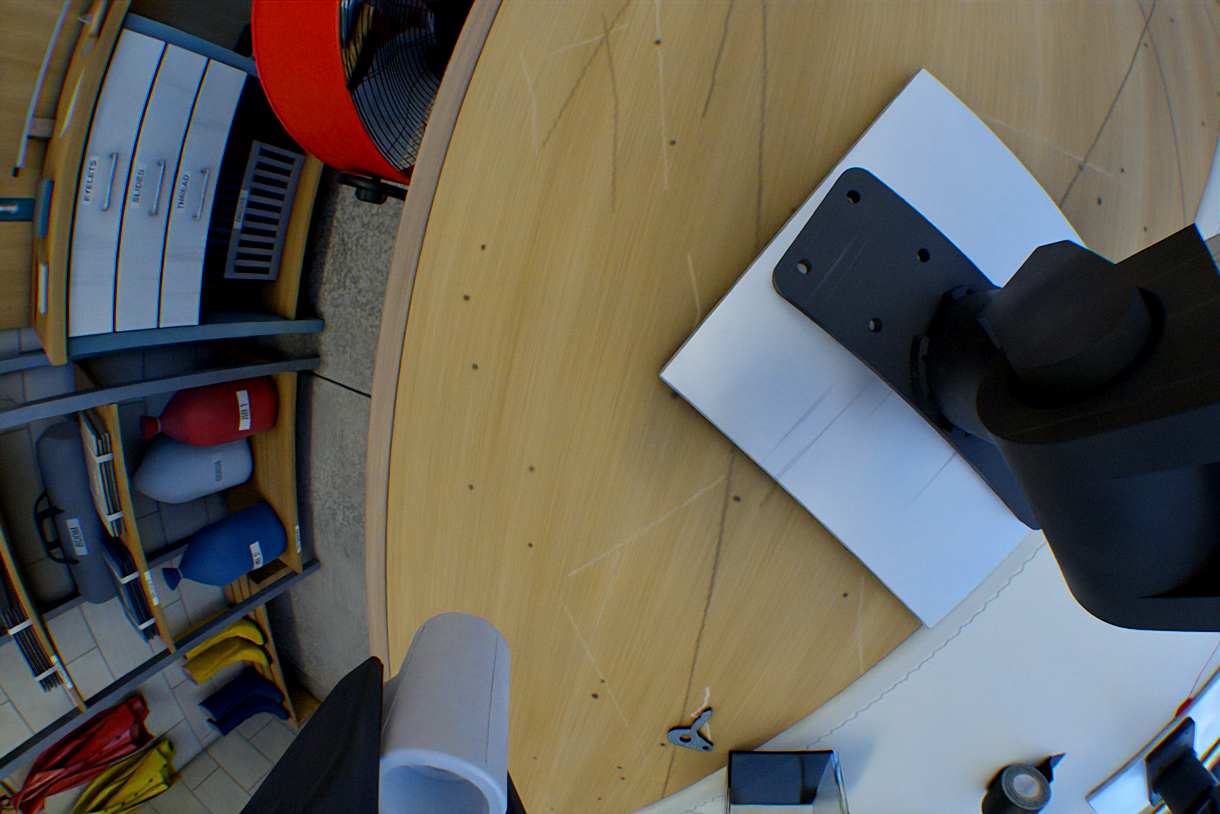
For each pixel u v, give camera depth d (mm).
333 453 1297
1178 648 151
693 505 217
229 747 1331
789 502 206
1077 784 197
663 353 203
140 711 873
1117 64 92
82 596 688
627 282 199
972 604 194
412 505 258
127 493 625
